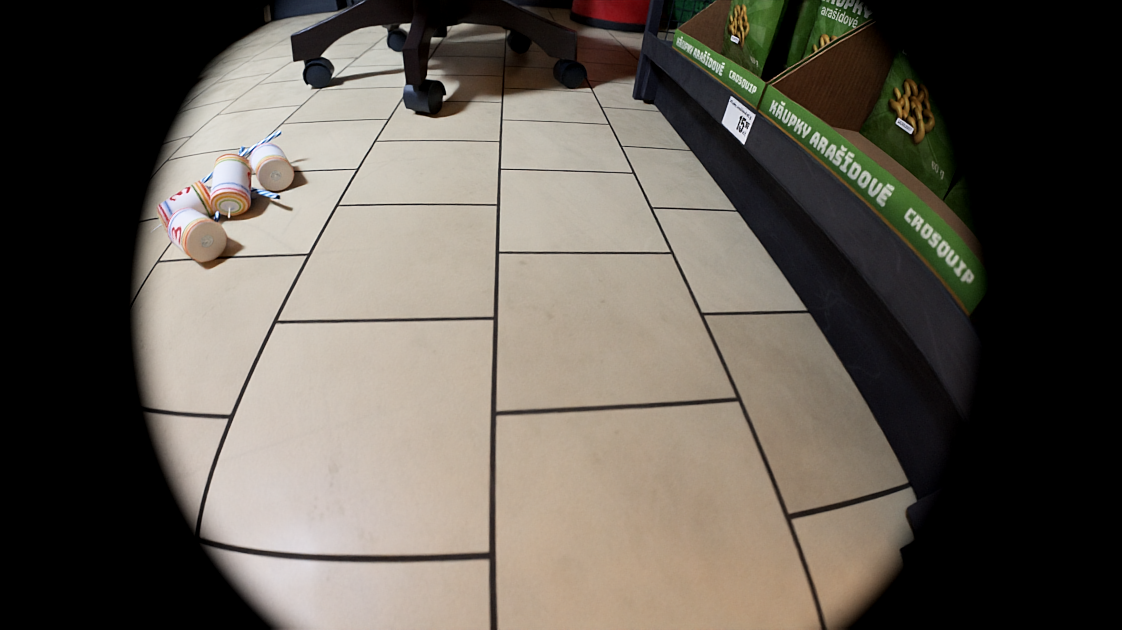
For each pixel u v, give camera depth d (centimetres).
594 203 53.6
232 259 40.0
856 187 31.6
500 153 62.0
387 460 27.0
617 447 29.3
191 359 30.6
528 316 37.9
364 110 72.1
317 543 22.6
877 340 32.2
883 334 31.6
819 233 39.3
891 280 26.4
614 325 38.0
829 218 32.6
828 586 22.8
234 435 26.6
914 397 28.1
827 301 38.5
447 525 24.4
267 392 29.5
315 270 39.9
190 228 35.8
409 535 23.7
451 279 40.6
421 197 51.1
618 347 36.1
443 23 80.1
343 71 91.2
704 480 28.0
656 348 36.4
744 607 22.0
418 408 30.1
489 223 48.2
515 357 34.3
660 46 68.8
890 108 39.7
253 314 34.9
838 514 26.4
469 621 20.7
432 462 27.3
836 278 37.2
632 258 45.7
